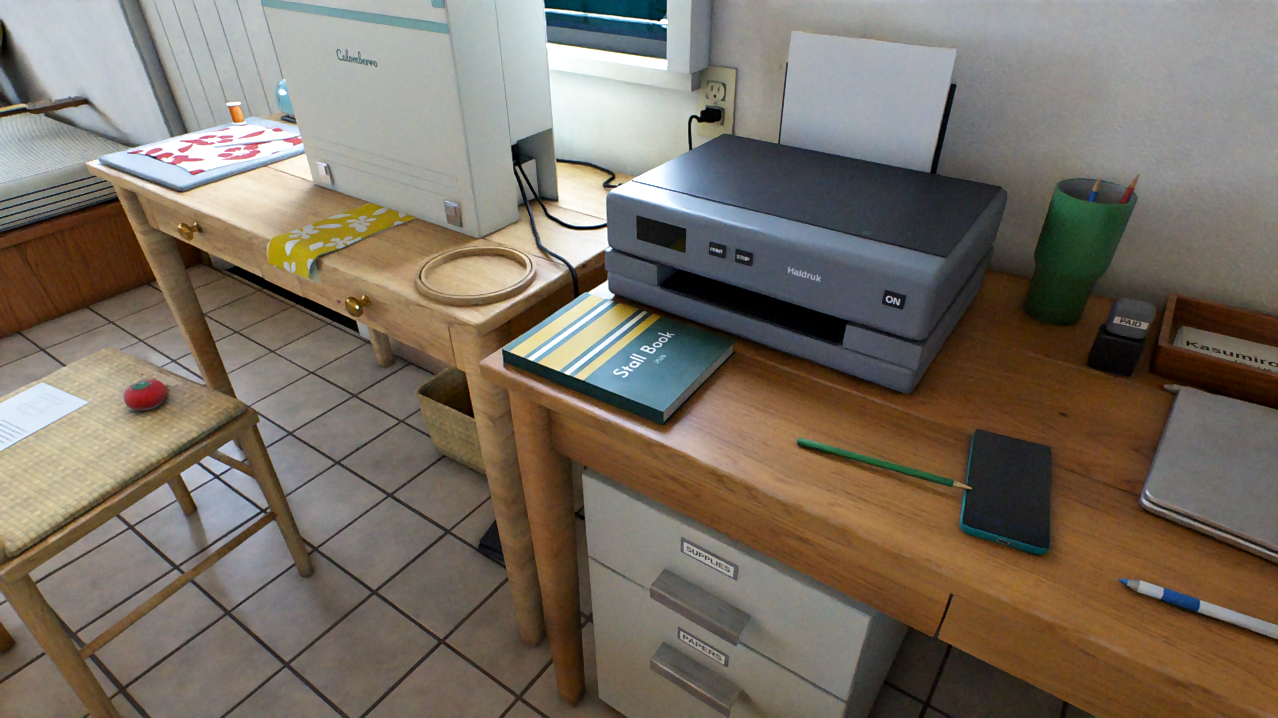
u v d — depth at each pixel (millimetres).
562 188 1292
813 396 797
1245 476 663
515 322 1026
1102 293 996
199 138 1504
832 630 805
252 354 2221
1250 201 855
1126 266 963
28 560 1018
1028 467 688
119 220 2468
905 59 893
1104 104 891
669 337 865
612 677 1185
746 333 875
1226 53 804
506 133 1089
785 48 1086
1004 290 992
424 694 1303
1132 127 886
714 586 895
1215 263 904
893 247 761
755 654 915
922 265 726
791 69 982
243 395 2049
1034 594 579
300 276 1101
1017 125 957
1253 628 545
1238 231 875
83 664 1154
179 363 2186
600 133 1366
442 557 1562
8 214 2228
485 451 1106
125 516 1668
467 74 993
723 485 708
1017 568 601
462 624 1423
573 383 805
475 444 1683
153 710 1282
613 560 1004
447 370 1794
